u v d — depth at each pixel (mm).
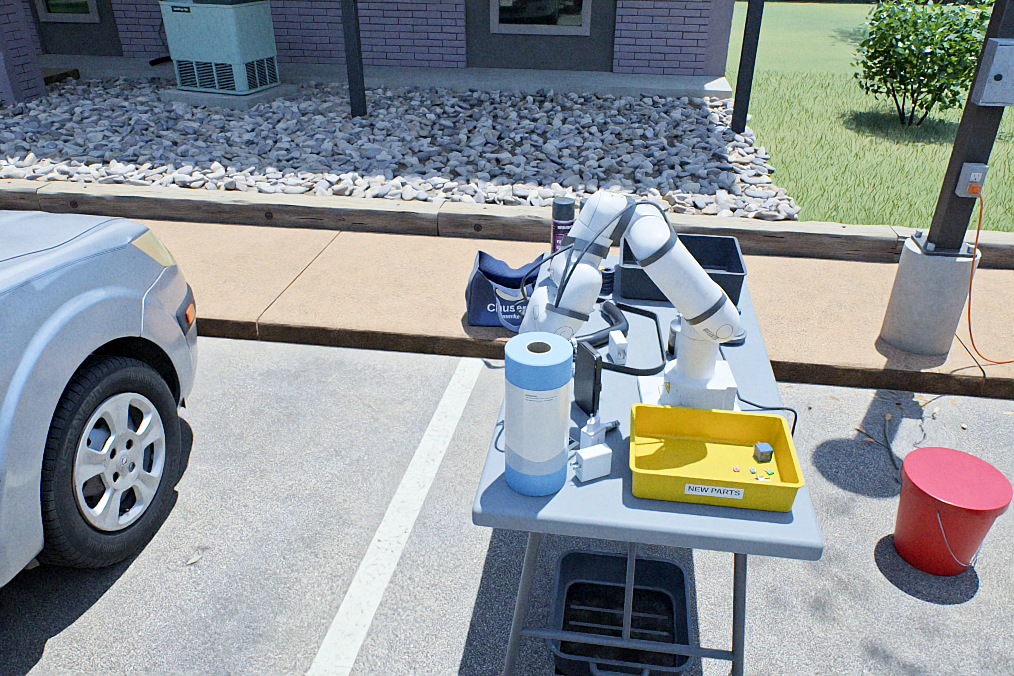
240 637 1994
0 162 4925
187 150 5133
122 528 2163
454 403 2965
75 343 1920
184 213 4425
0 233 2150
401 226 4270
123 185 4575
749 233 4012
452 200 4389
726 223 4063
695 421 1509
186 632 2007
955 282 2958
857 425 2854
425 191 4570
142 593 2122
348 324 3327
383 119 6043
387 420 2861
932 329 3060
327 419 2864
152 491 2297
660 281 1336
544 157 5178
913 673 1912
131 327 2140
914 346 3116
